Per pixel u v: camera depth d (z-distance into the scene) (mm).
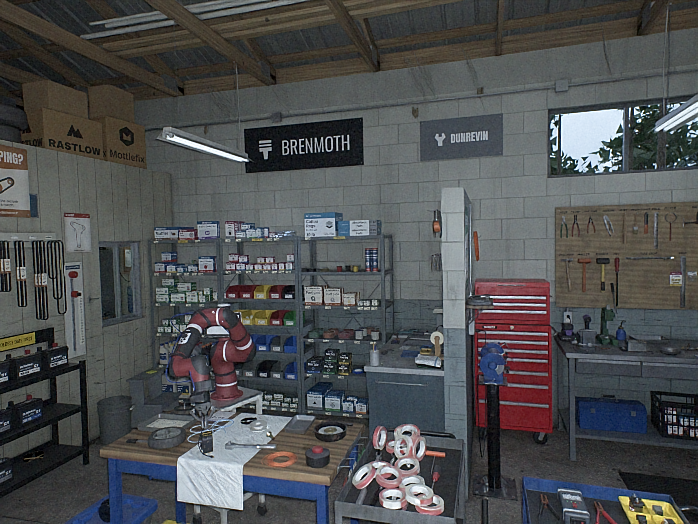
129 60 5520
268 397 5105
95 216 4620
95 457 4200
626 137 4391
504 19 4539
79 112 4692
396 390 3511
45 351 3832
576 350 3916
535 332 4126
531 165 4560
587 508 1840
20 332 3889
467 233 3675
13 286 3835
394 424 3529
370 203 5029
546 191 4534
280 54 5215
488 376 3331
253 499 3438
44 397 4092
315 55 5138
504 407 4249
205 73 5637
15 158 3859
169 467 2290
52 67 5467
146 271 5290
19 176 3888
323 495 2054
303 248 5274
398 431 2373
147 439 2461
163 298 5335
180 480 2227
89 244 4542
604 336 4180
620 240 4363
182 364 2361
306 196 5232
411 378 3474
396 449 2249
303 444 2346
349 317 5161
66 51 5453
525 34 4669
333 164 5119
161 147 5729
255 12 4617
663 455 4009
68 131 4503
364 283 5093
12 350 3826
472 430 4384
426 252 4887
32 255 3992
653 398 4119
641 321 4365
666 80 4218
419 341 4201
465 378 3314
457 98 4700
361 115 5009
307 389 5346
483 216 4709
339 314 5192
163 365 5347
